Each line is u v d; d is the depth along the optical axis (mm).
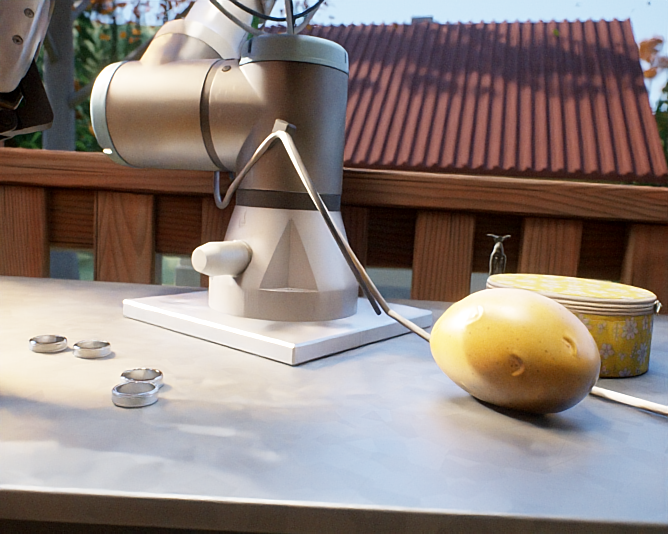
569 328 292
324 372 363
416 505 209
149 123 480
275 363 376
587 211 678
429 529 207
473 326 304
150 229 683
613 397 336
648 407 322
